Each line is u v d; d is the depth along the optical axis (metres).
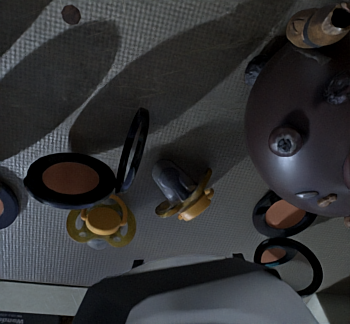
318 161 0.155
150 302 0.082
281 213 0.299
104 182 0.229
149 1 0.200
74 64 0.217
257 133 0.172
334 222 0.317
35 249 0.305
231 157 0.267
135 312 0.079
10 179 0.261
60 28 0.205
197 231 0.309
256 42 0.219
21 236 0.295
